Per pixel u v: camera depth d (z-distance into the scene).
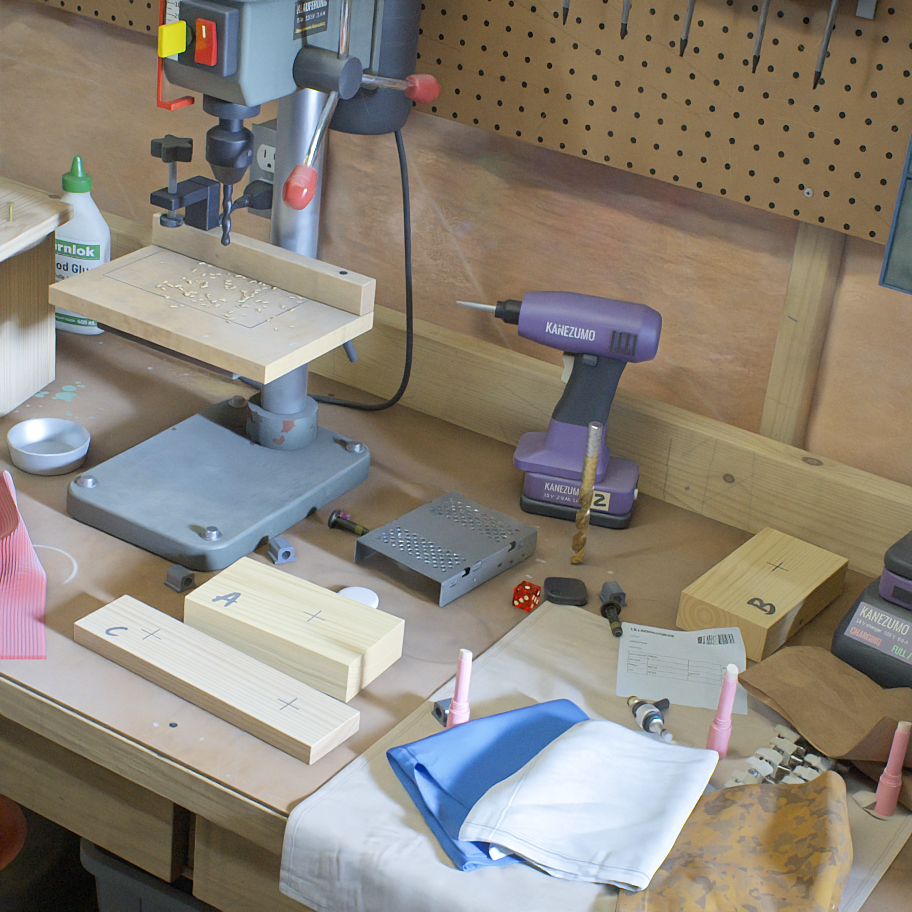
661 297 1.977
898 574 1.691
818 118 1.757
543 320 1.834
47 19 2.282
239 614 1.630
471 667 1.659
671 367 1.991
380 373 2.111
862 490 1.845
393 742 1.551
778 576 1.779
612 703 1.632
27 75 2.329
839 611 1.808
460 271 2.100
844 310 1.864
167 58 1.658
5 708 1.597
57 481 1.881
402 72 1.832
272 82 1.658
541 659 1.681
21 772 1.682
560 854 1.421
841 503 1.862
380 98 1.830
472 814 1.443
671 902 1.387
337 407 2.088
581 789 1.475
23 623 1.652
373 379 2.120
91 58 2.281
